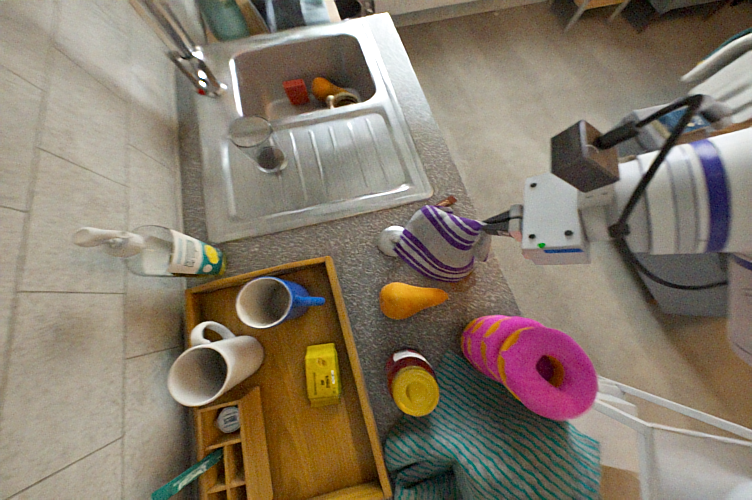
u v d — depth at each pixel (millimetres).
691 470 493
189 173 490
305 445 347
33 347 227
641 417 1115
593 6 1675
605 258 1329
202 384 323
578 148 156
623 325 1229
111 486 254
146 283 358
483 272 423
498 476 246
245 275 383
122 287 322
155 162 442
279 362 379
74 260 278
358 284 421
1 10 276
